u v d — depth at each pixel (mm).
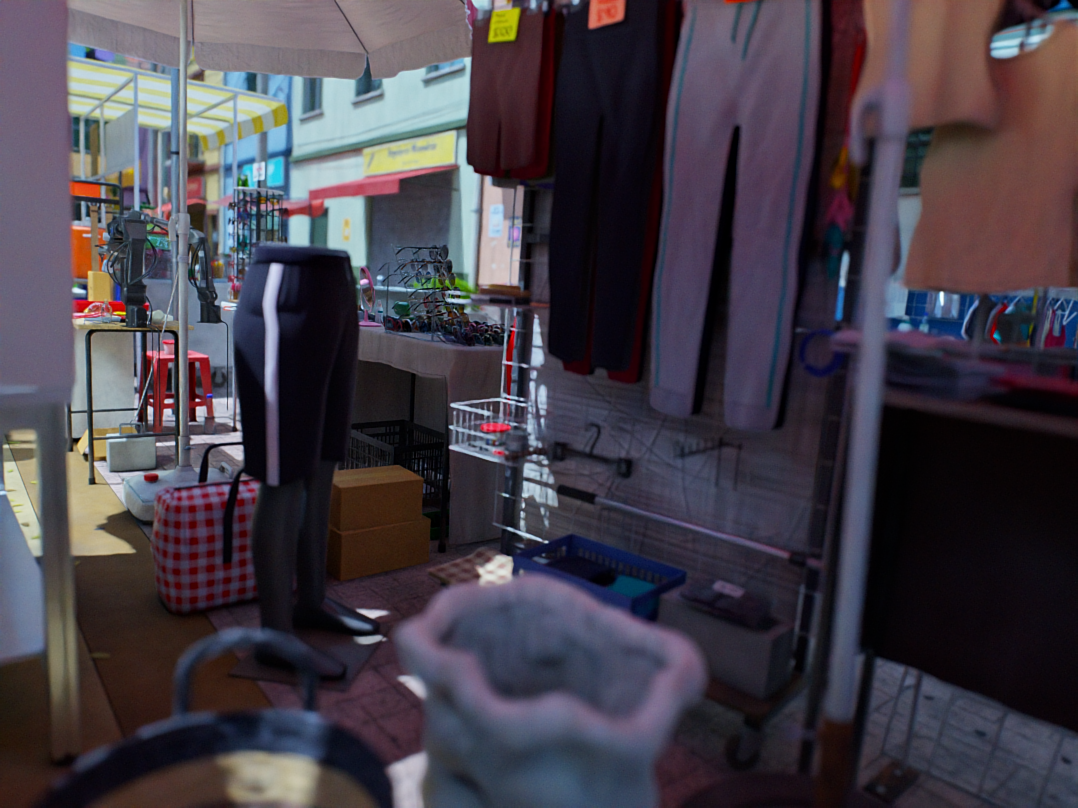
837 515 1308
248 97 5735
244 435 1723
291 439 1710
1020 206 1325
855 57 1472
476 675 854
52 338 1302
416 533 2576
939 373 1180
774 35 1515
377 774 931
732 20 1563
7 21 1185
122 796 919
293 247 1681
